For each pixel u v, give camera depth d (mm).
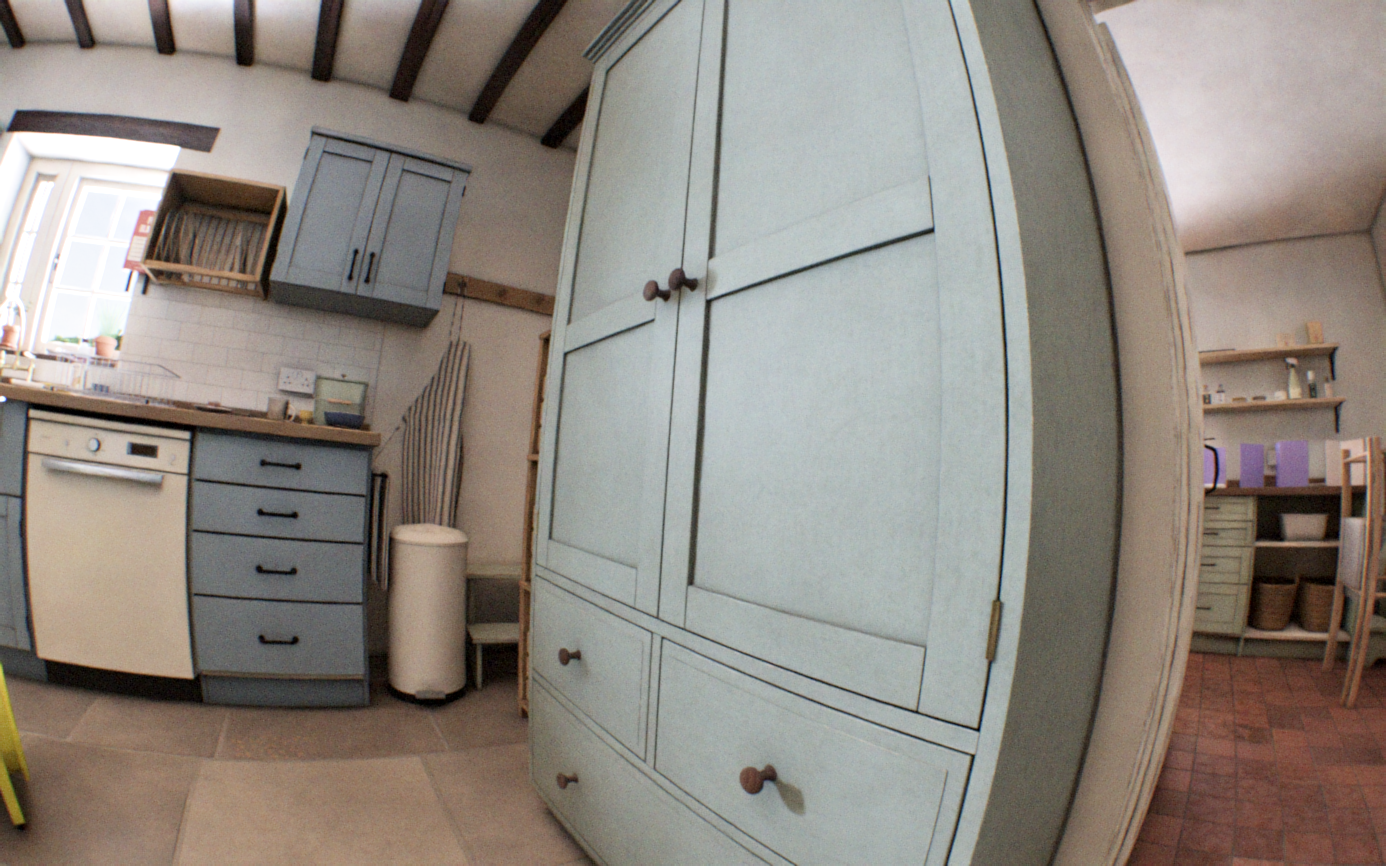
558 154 2540
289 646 1283
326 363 1870
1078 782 637
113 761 649
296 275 1544
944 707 410
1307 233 1811
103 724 751
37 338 1166
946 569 433
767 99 701
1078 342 520
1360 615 941
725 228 747
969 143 441
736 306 710
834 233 575
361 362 1963
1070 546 471
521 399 2415
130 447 1011
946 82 460
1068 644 488
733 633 635
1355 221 1439
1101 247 725
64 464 841
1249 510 1878
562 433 1110
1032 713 413
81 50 922
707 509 712
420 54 1728
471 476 2256
